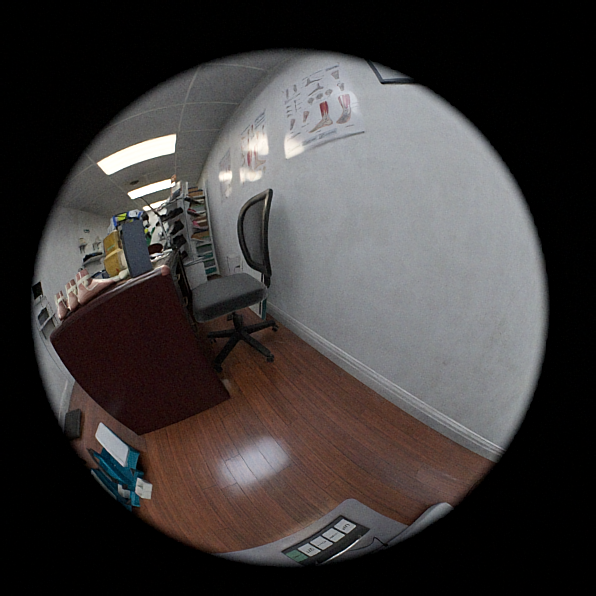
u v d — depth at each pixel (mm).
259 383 861
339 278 727
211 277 2799
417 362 502
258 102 446
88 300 207
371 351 708
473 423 207
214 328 1361
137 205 2261
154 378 440
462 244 245
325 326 941
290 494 317
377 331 646
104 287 277
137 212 555
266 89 312
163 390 479
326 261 753
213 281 1010
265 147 687
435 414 415
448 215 247
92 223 1004
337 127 336
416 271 420
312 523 170
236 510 216
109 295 259
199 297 797
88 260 987
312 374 903
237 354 1075
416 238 376
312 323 1040
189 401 587
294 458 477
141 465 236
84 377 177
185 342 499
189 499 196
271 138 614
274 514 220
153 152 773
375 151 314
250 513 213
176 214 1454
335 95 198
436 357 420
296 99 311
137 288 327
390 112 145
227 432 580
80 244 719
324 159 486
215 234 2354
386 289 547
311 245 790
